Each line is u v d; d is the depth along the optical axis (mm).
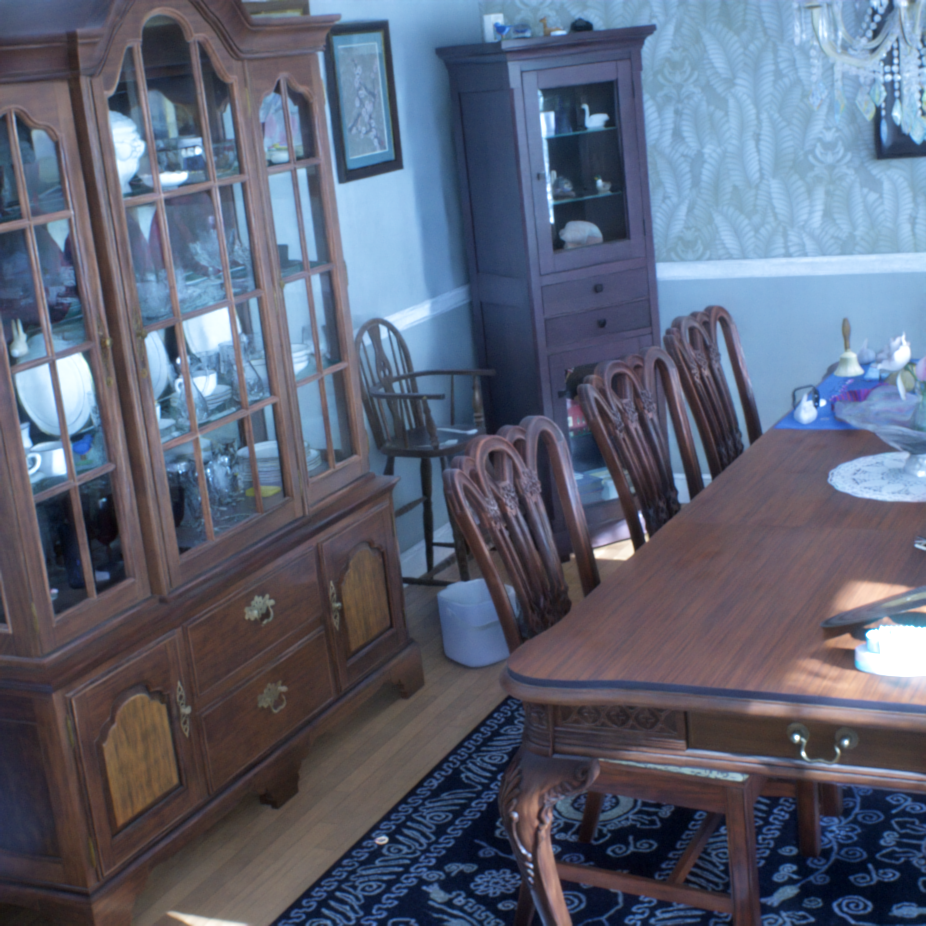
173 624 3663
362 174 5247
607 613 2901
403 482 5592
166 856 3625
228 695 3851
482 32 6062
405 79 5549
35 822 3445
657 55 5793
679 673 2601
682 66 5764
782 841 3599
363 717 4532
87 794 3397
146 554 3638
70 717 3348
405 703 4597
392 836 3817
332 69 5061
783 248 5783
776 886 3417
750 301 5890
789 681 2523
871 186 5588
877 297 5683
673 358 4170
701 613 2851
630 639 2767
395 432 5235
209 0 3733
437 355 5799
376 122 5349
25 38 3182
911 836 3559
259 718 3965
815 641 2670
